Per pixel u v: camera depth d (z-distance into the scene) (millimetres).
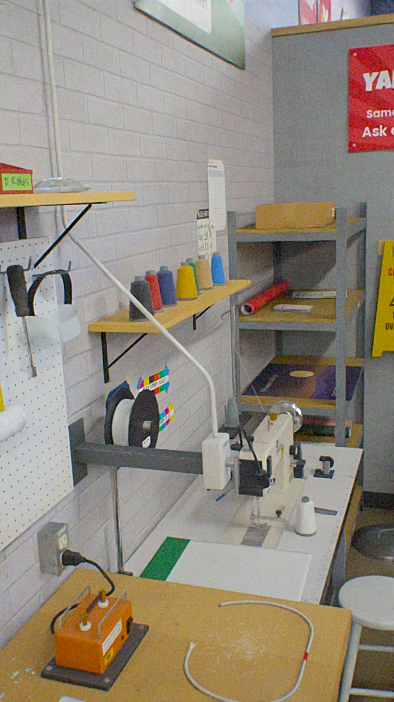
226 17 2779
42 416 1543
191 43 2441
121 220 1950
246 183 3203
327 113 3570
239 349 3044
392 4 8355
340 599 2303
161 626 1498
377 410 3840
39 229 1549
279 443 2291
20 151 1469
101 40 1799
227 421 2791
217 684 1314
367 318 3742
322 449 2850
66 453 1651
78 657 1343
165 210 2262
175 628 1489
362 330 3744
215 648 1418
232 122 2954
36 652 1429
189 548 2098
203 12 2512
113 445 1724
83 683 1321
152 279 1894
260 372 3560
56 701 1287
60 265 1641
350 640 2251
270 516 2281
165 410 2321
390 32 3389
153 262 2181
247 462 2108
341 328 2875
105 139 1839
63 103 1629
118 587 1654
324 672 1334
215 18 2646
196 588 1636
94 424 1836
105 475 1909
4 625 1473
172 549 2093
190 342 2540
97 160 1801
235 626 1487
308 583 1886
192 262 2199
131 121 1990
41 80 1536
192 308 1956
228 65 2870
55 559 1580
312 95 3574
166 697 1285
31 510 1513
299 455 2553
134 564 2022
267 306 3274
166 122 2244
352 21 3424
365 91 3475
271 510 2324
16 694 1310
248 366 3353
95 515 1860
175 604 1576
